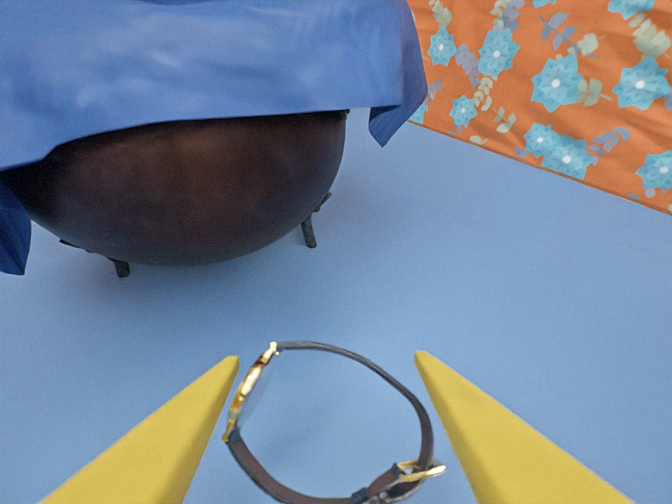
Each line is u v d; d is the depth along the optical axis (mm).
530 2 370
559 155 405
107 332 202
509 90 418
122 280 236
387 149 448
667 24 304
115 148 137
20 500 137
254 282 241
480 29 416
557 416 177
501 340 213
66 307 215
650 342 219
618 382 195
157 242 166
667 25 304
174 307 220
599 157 377
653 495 151
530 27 378
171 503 75
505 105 428
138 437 87
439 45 460
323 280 247
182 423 92
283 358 195
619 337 221
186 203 155
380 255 273
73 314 211
